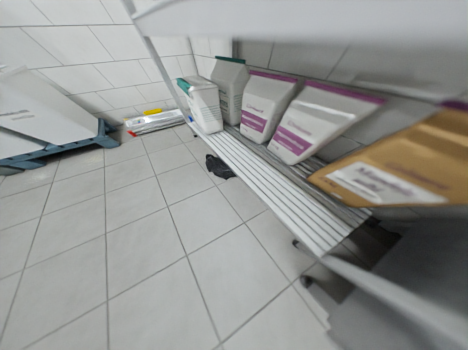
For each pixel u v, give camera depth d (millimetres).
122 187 598
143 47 694
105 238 448
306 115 288
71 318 323
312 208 359
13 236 460
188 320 315
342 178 299
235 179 609
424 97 231
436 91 218
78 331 308
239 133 629
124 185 603
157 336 300
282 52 378
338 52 284
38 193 585
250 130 520
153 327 309
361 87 289
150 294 349
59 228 475
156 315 322
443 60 197
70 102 668
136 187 593
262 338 294
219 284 359
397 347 161
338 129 258
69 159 741
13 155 591
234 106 543
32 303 343
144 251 418
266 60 435
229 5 96
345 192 322
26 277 381
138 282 368
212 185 589
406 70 228
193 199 543
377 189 254
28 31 509
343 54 280
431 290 195
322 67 323
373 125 312
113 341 297
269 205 368
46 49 563
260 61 457
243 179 435
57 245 437
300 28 71
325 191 382
